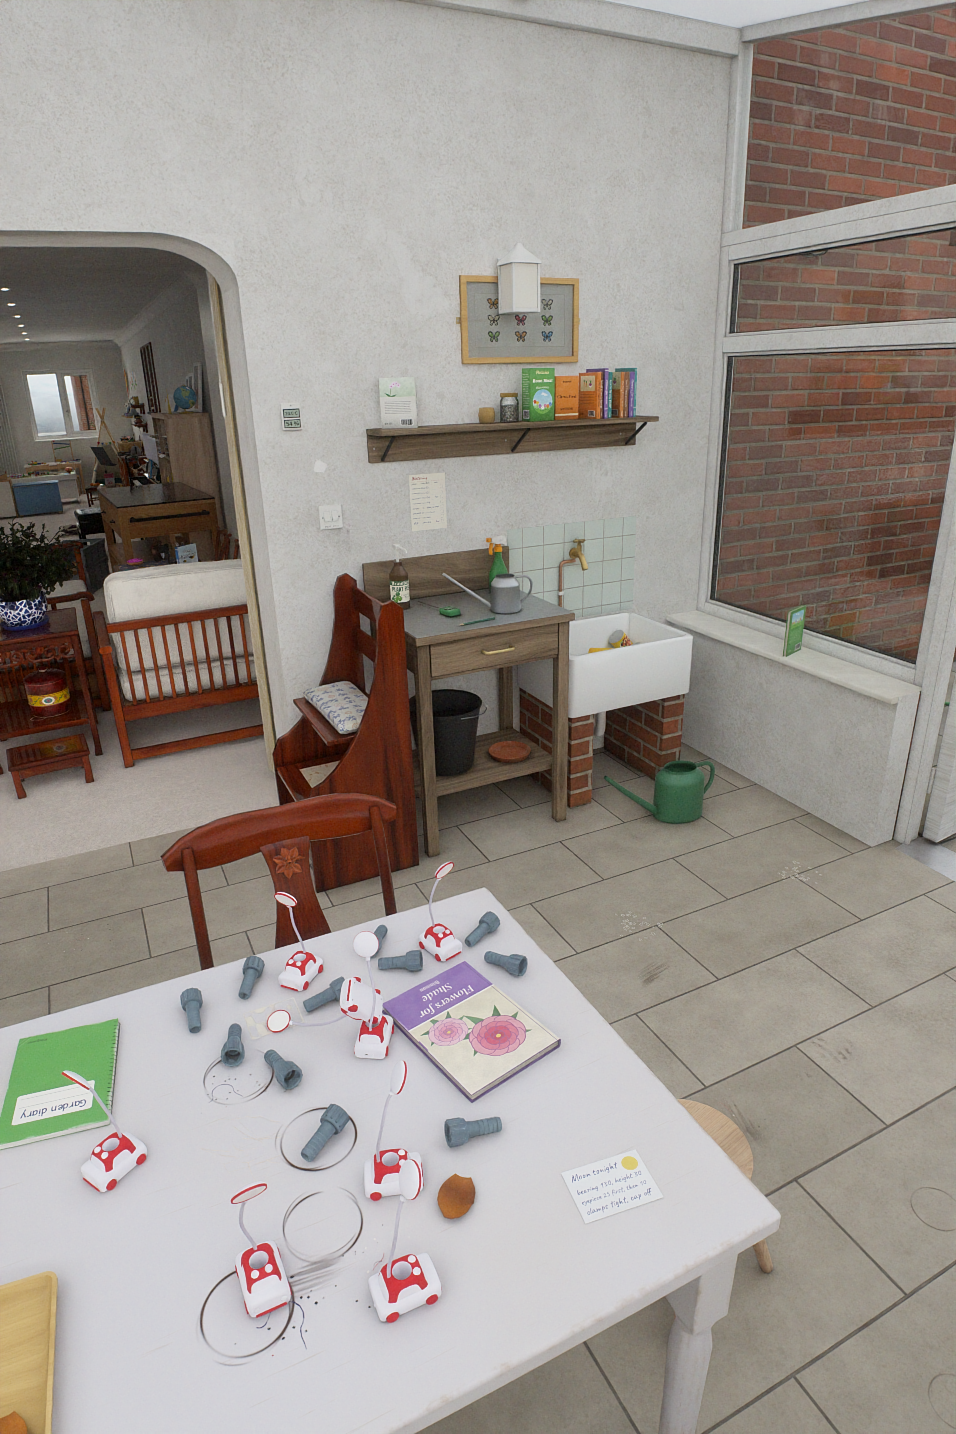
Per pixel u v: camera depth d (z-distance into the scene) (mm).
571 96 2878
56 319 10203
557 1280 902
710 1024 2243
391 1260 850
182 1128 1108
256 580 3273
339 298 2776
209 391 7182
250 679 4018
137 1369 821
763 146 3270
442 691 3298
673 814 3243
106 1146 1045
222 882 2963
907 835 3034
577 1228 960
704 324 3429
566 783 3252
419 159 2735
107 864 3094
